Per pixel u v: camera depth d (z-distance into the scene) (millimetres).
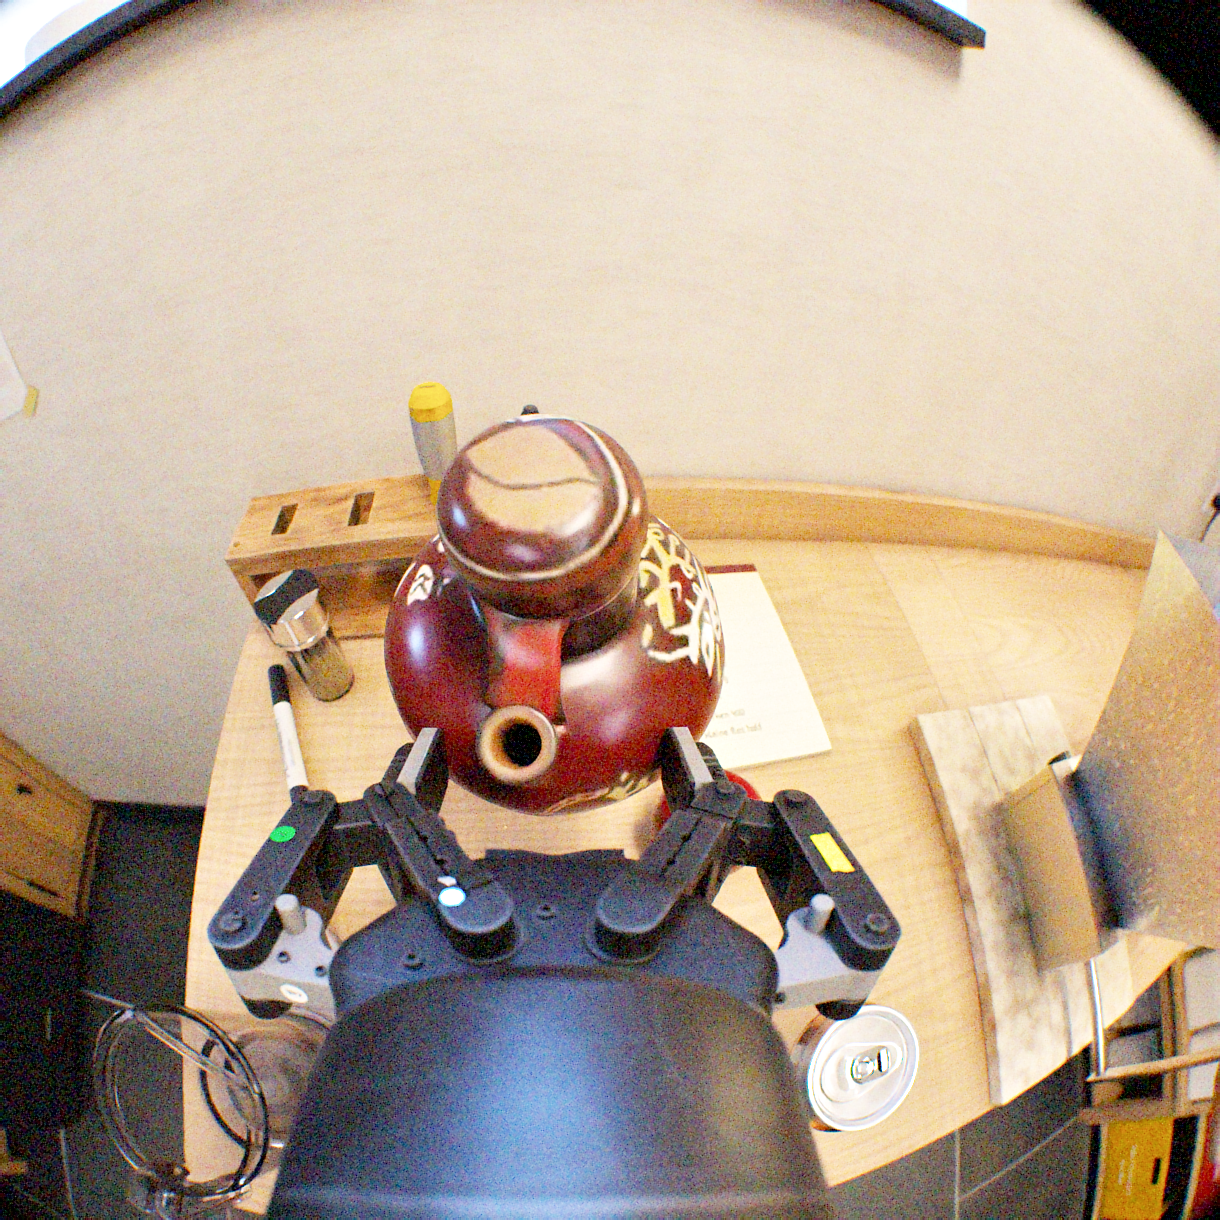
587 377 417
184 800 1145
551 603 130
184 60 130
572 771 177
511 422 131
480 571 127
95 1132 709
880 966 81
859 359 387
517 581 125
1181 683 147
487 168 263
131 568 534
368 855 137
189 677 727
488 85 206
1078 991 244
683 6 144
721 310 362
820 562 539
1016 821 327
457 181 269
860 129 206
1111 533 516
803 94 192
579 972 57
